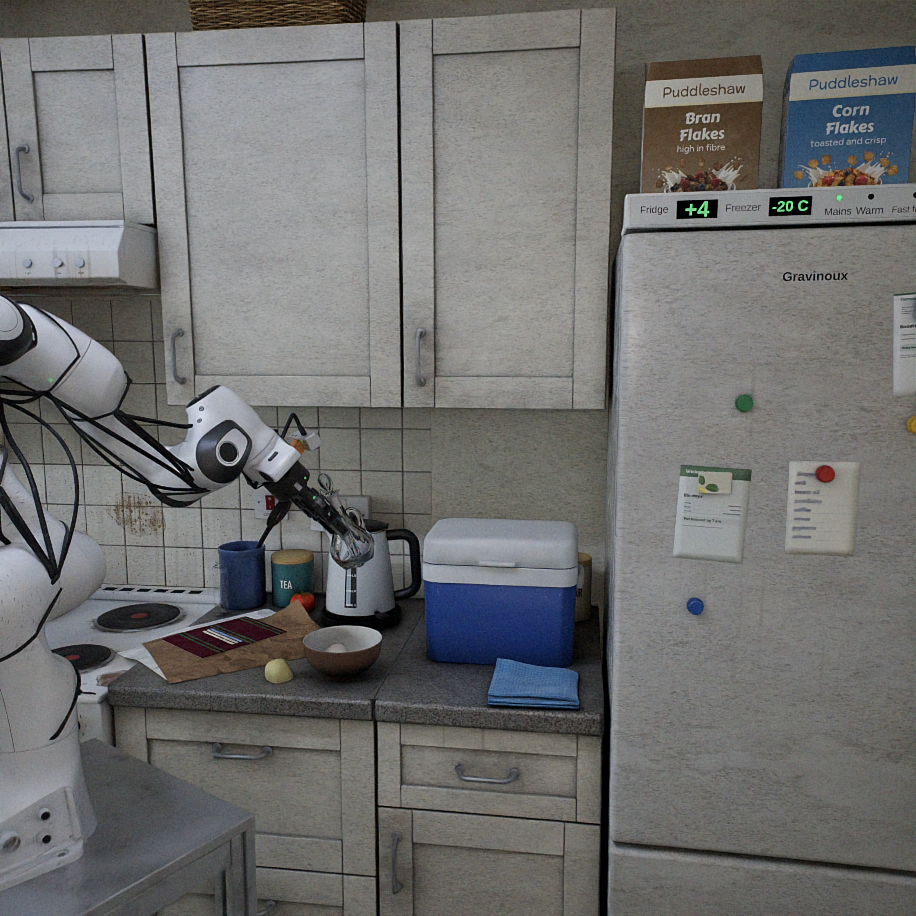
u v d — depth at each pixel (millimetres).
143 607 2074
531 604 1637
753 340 1295
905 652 1328
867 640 1334
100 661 1736
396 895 1577
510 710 1478
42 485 2211
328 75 1648
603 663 1930
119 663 1743
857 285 1263
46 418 2182
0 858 1047
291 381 1739
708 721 1389
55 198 1758
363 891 1586
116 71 1702
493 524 1768
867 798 1369
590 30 1560
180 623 1981
